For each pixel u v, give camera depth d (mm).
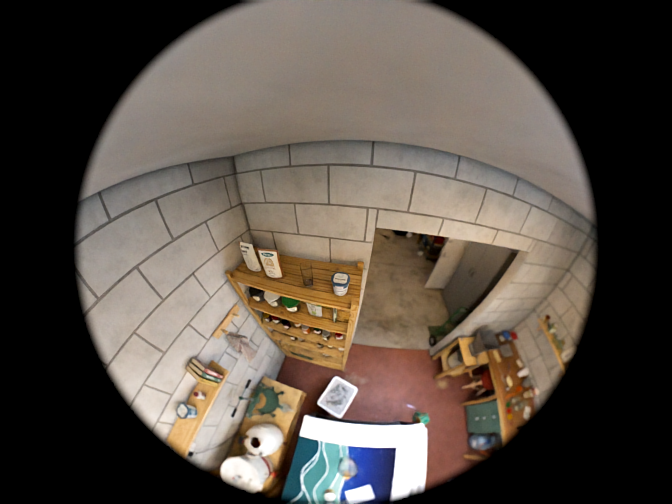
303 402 1295
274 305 1000
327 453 525
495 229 624
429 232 761
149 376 230
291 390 1136
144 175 286
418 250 4070
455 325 2112
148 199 332
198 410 352
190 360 503
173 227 479
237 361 907
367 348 1987
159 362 315
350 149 627
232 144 401
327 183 749
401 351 1889
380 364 1750
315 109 207
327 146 639
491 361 898
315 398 1354
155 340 334
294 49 56
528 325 829
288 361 1782
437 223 720
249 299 1068
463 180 561
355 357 1871
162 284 426
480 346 958
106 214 159
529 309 847
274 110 188
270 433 592
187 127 140
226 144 375
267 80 95
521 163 213
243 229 999
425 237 4206
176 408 276
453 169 548
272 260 797
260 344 1259
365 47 55
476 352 1034
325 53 64
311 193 798
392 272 3506
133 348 211
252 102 140
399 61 66
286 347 1594
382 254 4162
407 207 720
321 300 742
